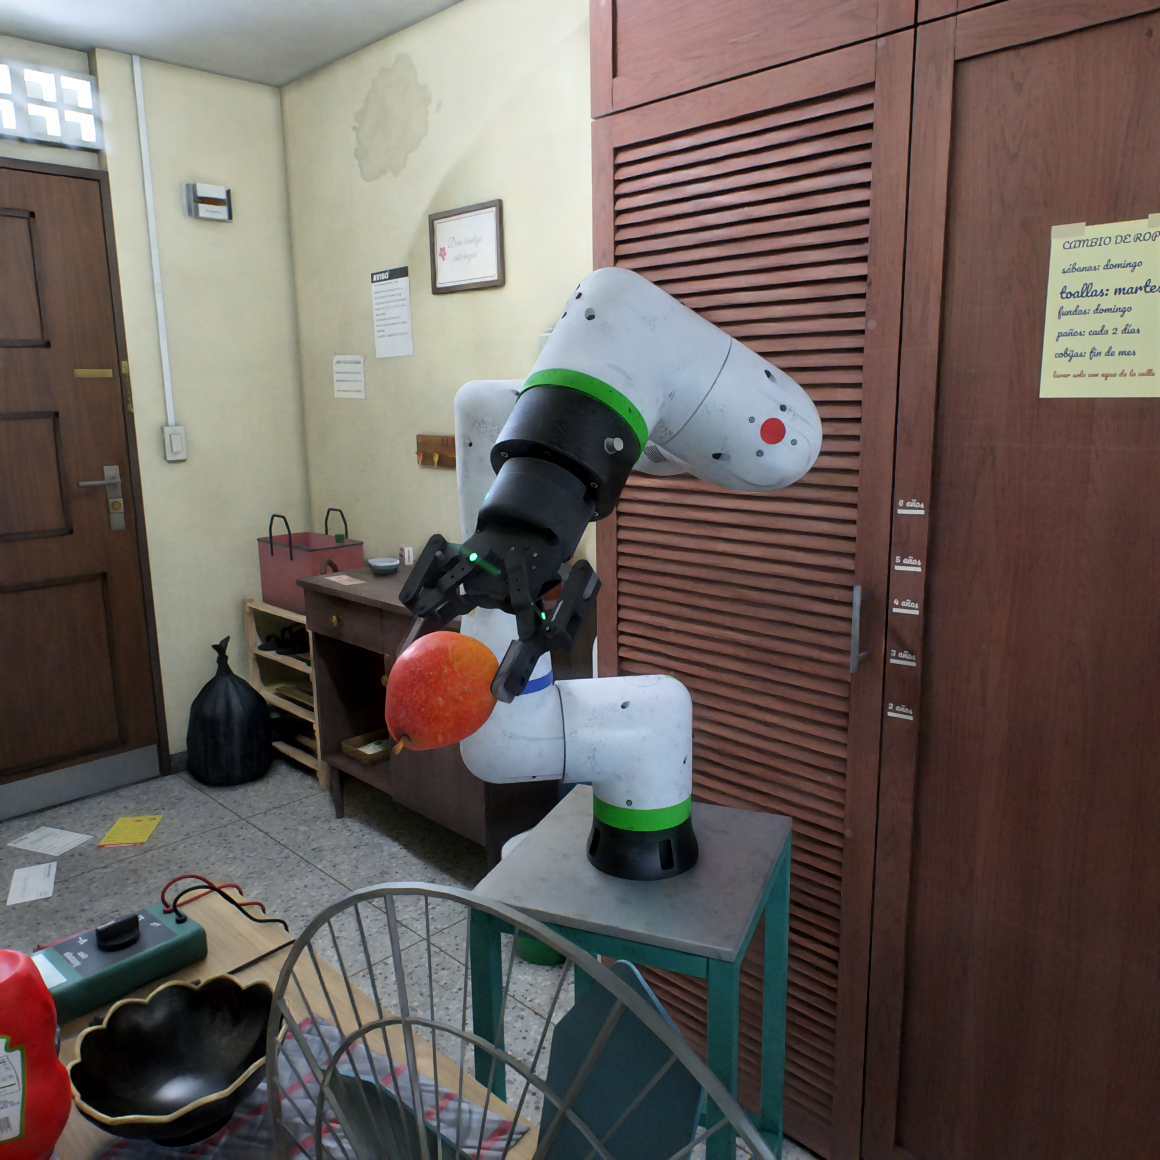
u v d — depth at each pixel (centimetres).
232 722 329.8
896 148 133.1
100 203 307.5
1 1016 54.7
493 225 273.3
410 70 290.6
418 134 292.4
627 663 186.4
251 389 351.3
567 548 66.4
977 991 144.3
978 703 137.5
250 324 347.9
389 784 283.1
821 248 144.5
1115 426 119.5
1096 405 120.7
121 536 325.2
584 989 158.9
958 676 139.0
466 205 281.6
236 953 84.2
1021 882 136.9
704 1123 154.9
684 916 116.0
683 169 160.2
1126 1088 130.7
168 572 338.2
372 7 273.1
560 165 252.6
